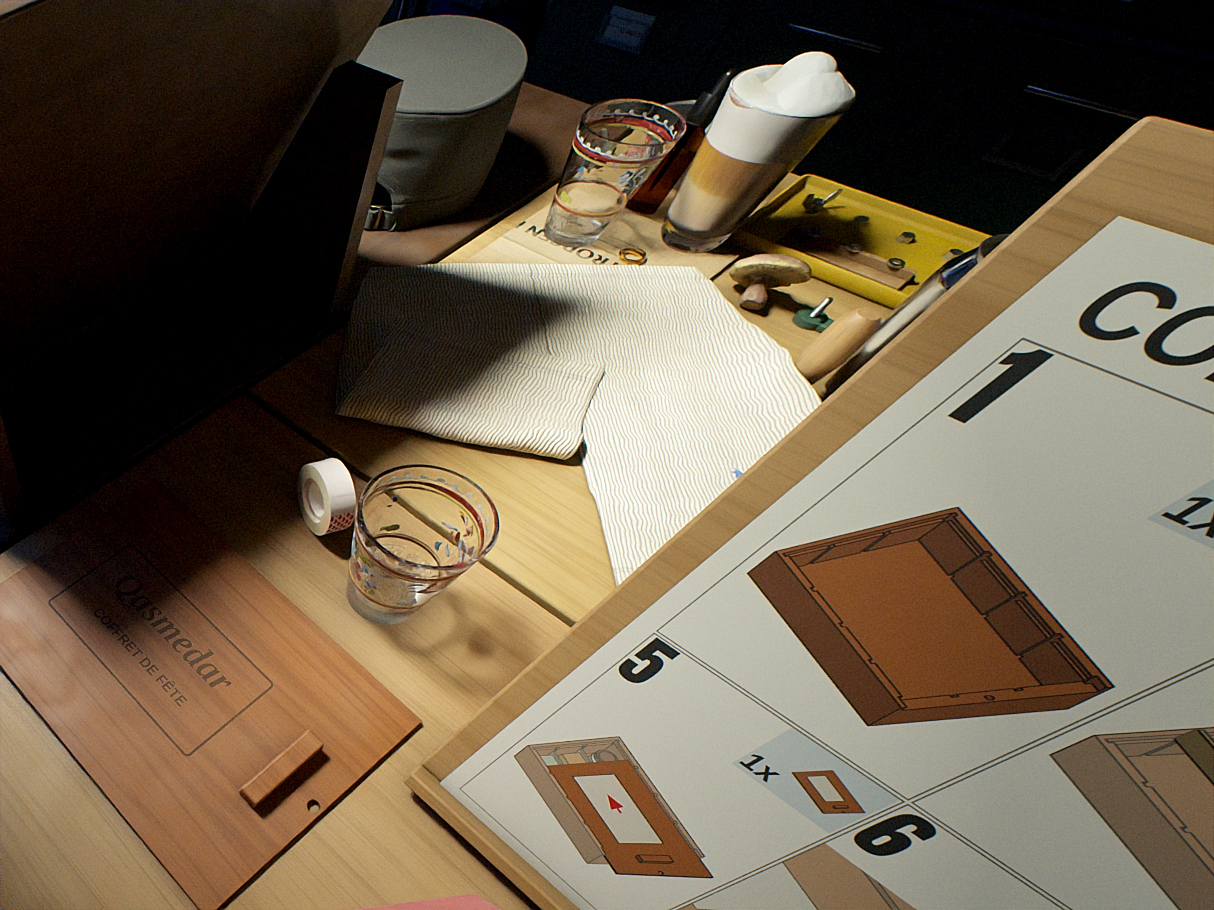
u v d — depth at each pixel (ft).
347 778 1.320
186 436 1.812
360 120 1.578
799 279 1.791
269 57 1.395
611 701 1.014
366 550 1.281
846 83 1.615
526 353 1.824
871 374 0.738
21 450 1.835
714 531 0.872
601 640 1.001
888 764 0.819
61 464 1.799
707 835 0.977
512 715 1.129
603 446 1.671
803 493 0.802
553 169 2.272
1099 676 0.688
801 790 0.885
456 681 1.415
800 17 4.235
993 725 0.749
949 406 0.705
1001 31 3.721
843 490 0.777
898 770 0.814
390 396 1.742
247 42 1.301
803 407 1.622
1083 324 0.634
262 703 1.396
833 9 4.118
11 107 1.057
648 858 1.043
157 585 1.531
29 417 1.894
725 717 0.920
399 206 2.100
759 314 1.866
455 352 1.857
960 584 0.736
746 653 0.884
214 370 1.928
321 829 1.291
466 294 1.965
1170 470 0.625
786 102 1.636
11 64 0.982
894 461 0.743
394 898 1.222
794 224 2.019
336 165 1.693
